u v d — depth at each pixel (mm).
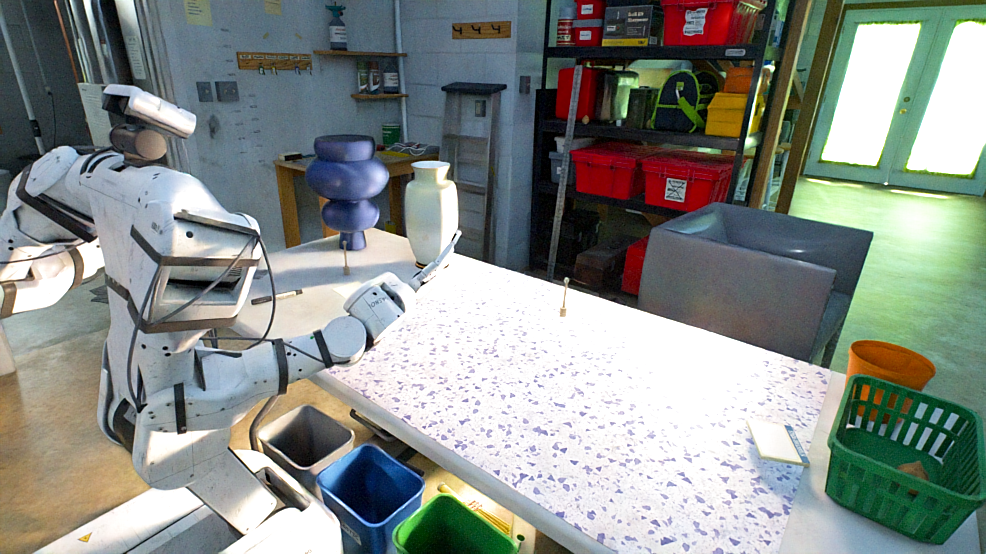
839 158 6795
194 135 2680
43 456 1848
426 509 1307
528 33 3002
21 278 991
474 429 918
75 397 2172
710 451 876
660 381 1069
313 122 3212
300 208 3298
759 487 802
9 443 1907
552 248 3330
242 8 2714
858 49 6355
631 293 3160
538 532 1584
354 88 3382
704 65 3023
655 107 2952
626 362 1136
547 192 3340
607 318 1333
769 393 1036
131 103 751
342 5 3161
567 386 1047
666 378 1080
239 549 1092
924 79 6064
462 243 3682
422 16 3323
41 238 948
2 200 4642
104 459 1840
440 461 878
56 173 883
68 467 1801
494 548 1255
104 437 1946
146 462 856
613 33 2781
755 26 2554
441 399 998
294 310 1348
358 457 1500
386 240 1893
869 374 935
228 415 833
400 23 3442
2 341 2281
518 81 3045
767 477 822
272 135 3025
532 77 3145
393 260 1702
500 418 948
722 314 2035
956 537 724
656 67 4721
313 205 3369
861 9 6242
